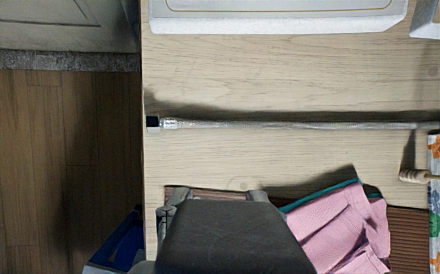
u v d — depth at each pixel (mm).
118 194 1055
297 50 308
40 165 1023
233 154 319
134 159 1041
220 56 304
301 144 322
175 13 222
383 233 323
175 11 222
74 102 1001
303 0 226
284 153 323
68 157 1025
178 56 301
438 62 319
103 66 991
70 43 901
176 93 306
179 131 312
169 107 308
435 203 336
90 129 1017
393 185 336
